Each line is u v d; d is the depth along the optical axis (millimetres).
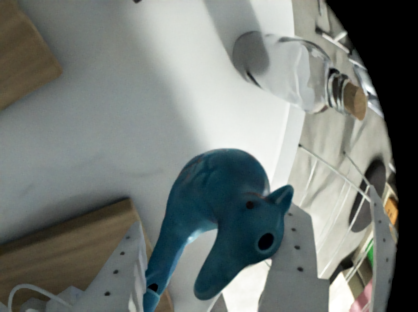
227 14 96
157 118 155
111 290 74
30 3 119
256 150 150
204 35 111
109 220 194
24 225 237
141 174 185
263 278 1412
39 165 195
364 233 901
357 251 1008
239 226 56
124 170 186
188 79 133
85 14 120
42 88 156
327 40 383
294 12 407
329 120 632
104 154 180
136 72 138
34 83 137
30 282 262
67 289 257
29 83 138
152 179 186
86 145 178
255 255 54
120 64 137
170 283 263
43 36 133
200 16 103
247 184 64
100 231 203
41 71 132
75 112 164
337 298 1091
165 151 170
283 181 174
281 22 81
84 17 121
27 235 245
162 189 190
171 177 182
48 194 211
